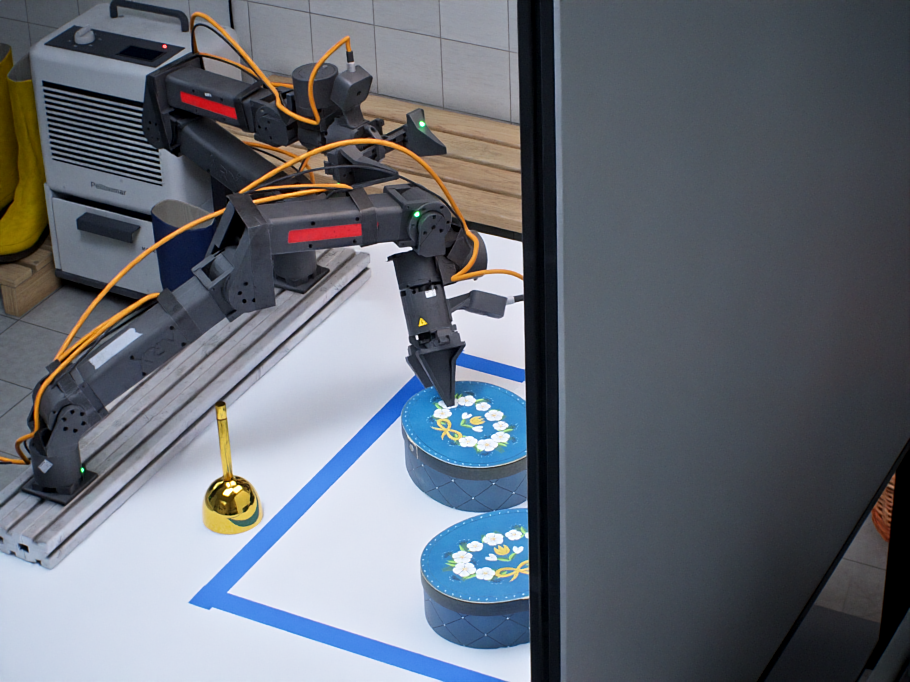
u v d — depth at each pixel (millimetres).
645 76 1731
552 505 1795
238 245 2653
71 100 4361
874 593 3700
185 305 2660
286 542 2666
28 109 4572
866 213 2398
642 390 1886
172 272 4205
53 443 2638
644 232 1805
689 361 1978
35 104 4433
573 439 1769
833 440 2488
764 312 2145
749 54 1939
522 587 2461
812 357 2333
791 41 2035
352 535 2673
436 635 2505
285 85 3071
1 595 2594
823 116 2176
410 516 2701
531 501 1804
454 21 4215
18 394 4337
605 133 1684
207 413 2883
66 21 4727
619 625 1974
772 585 2400
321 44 4405
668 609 2090
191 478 2787
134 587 2600
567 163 1633
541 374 1742
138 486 2767
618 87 1687
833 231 2297
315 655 2482
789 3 2007
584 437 1790
